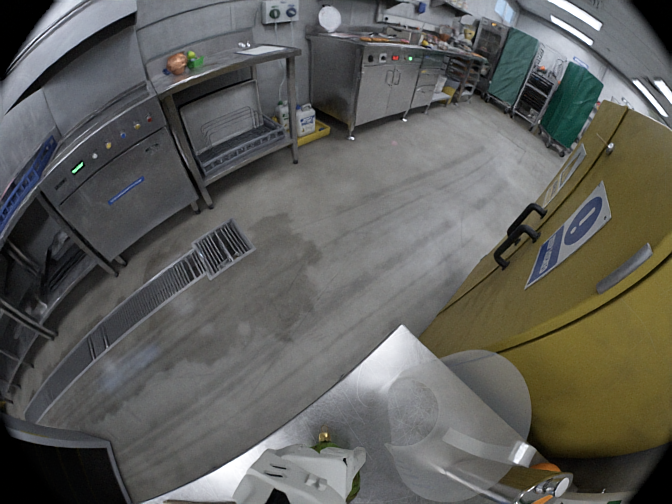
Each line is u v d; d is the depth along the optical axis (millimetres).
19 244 527
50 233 842
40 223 714
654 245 63
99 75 590
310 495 79
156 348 945
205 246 1399
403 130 2237
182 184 1166
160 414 757
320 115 2276
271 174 1694
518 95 3054
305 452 128
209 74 816
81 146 523
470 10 2175
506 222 1650
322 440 203
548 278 258
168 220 1399
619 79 1643
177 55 741
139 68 802
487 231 1569
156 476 532
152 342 957
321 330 1120
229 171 1385
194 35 935
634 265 83
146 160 888
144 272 1168
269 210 1500
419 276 1324
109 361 822
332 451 136
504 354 269
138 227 1079
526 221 687
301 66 1758
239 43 1145
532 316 233
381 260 1362
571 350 168
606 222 160
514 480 102
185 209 1461
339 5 1386
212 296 1153
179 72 836
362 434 222
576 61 2542
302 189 1624
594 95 1606
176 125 906
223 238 1482
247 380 948
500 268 605
